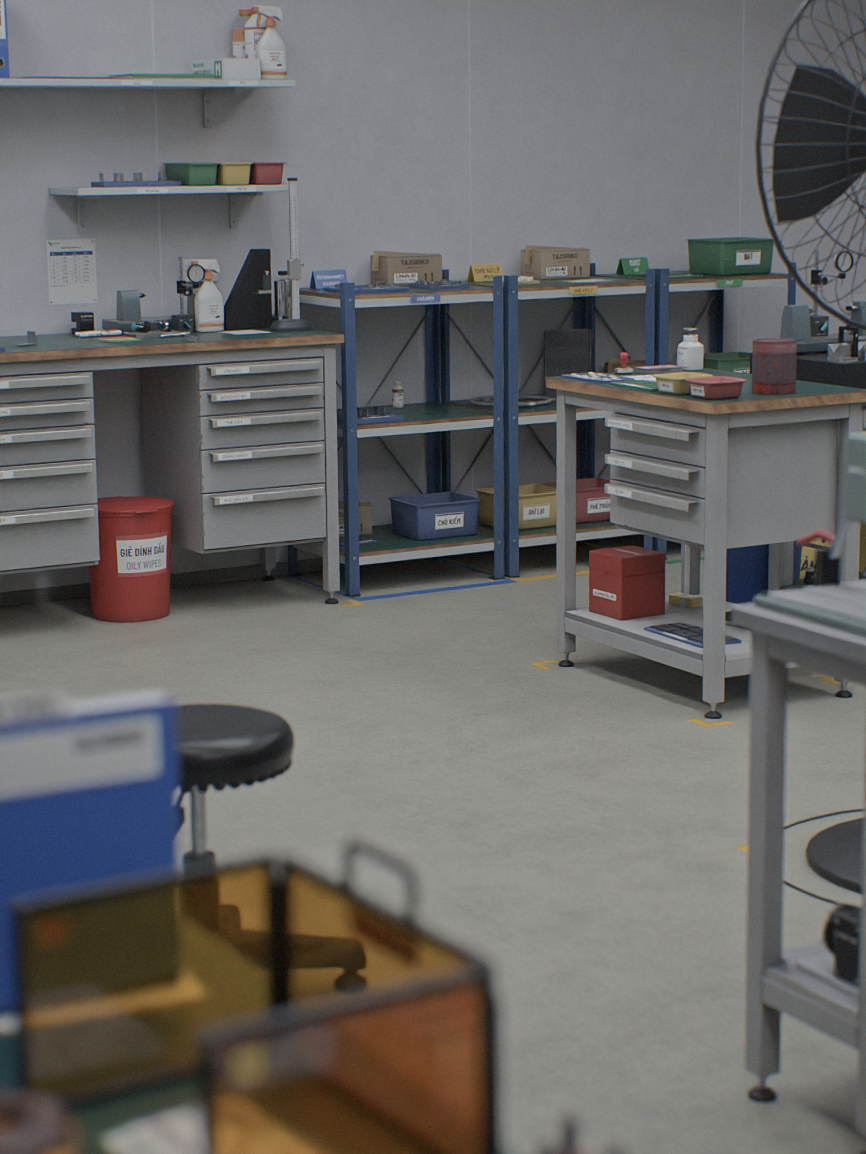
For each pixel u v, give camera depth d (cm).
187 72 728.6
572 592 631.8
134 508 693.4
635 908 436.0
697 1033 375.2
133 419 738.1
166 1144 148.9
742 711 584.2
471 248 789.8
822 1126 339.8
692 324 841.0
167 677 627.7
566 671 629.9
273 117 745.7
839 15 851.7
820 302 443.9
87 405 669.8
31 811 168.6
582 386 608.4
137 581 697.4
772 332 859.7
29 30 701.3
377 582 759.2
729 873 456.1
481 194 788.5
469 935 422.1
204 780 367.6
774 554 641.4
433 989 135.7
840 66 855.7
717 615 572.0
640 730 566.5
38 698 167.4
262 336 702.7
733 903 438.3
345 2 751.9
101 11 711.6
